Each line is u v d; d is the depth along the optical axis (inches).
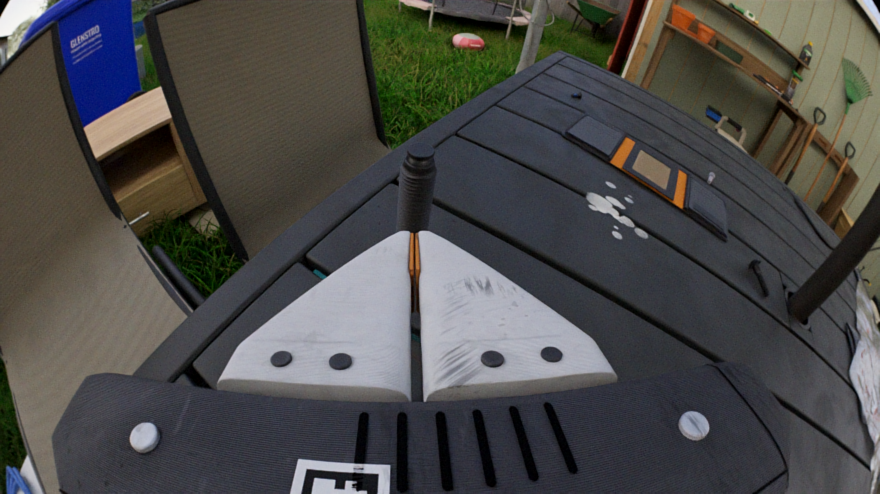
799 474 5.41
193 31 13.39
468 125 14.45
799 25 41.16
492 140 13.90
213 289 35.37
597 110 18.58
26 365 10.18
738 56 56.29
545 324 2.96
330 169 27.67
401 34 102.72
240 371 2.25
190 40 13.50
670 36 59.02
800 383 7.85
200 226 41.46
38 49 7.55
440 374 2.43
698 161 17.41
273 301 7.87
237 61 16.95
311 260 8.92
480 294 3.47
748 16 50.06
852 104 39.36
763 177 19.79
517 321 3.01
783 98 51.83
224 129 18.07
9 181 9.15
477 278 3.81
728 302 10.01
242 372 2.24
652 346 8.47
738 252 12.14
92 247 17.15
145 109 34.13
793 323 9.84
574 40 137.55
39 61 8.21
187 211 42.95
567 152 14.33
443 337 2.81
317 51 22.16
